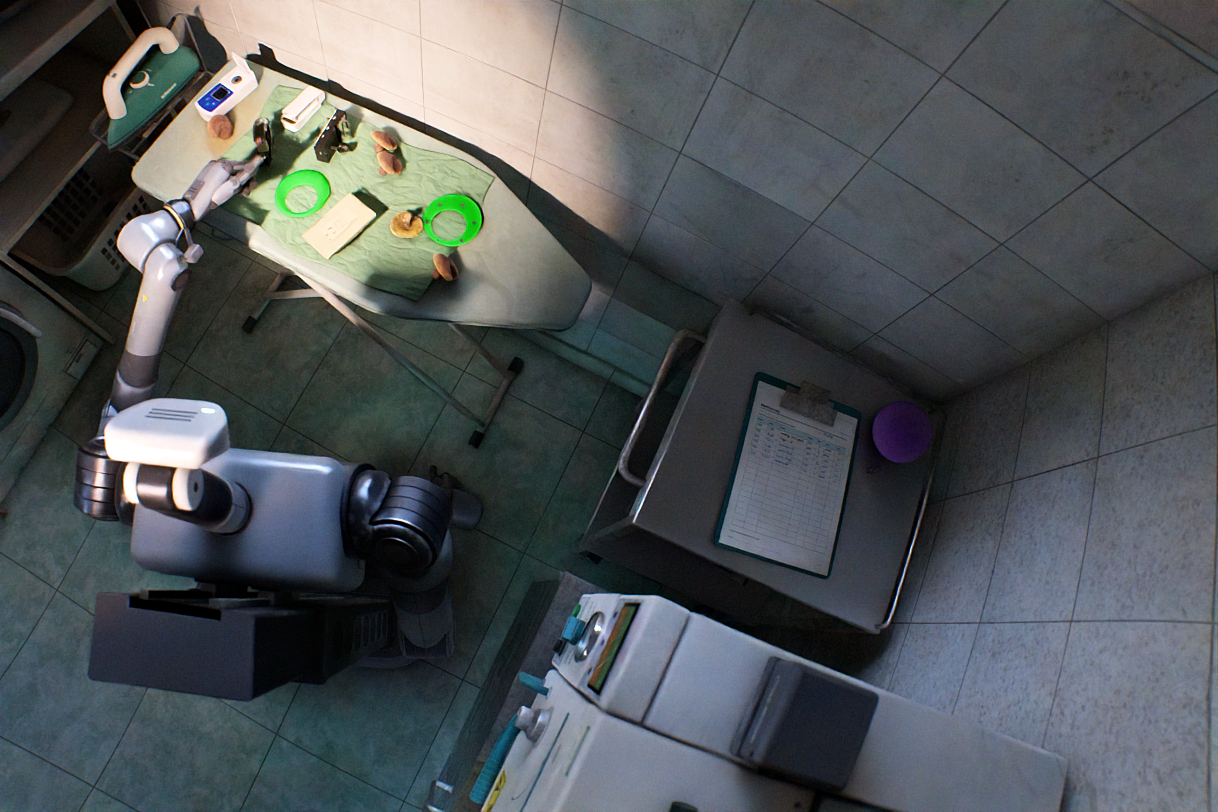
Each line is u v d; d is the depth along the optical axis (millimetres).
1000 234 871
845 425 1176
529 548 1833
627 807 503
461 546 1798
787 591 1064
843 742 498
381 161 1105
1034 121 685
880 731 561
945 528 1114
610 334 1762
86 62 1409
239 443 1756
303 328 1897
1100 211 739
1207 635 540
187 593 653
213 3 1129
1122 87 589
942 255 972
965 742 571
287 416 1809
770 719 501
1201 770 493
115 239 1690
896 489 1161
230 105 1124
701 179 1083
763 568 1069
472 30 974
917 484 1173
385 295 1080
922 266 1016
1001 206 827
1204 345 689
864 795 539
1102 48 567
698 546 1060
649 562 1585
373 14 1016
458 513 1291
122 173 1864
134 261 830
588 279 1160
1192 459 643
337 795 1511
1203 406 657
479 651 1718
